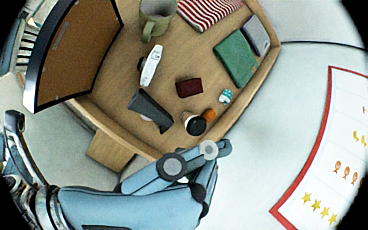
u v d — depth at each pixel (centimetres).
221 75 42.1
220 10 31.0
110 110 32.3
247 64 41.4
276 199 14.9
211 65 39.5
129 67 30.8
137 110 30.4
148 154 33.8
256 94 43.4
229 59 37.9
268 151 25.9
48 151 36.5
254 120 36.8
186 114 37.1
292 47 36.8
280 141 24.4
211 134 44.5
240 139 36.6
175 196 5.8
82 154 70.2
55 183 26.9
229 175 30.4
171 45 32.9
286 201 12.1
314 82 20.8
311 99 20.5
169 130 41.4
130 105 29.2
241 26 37.4
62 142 56.1
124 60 29.6
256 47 40.3
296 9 17.6
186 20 31.2
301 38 29.0
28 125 24.4
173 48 33.5
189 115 34.9
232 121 41.0
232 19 36.1
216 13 30.9
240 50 38.5
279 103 31.6
